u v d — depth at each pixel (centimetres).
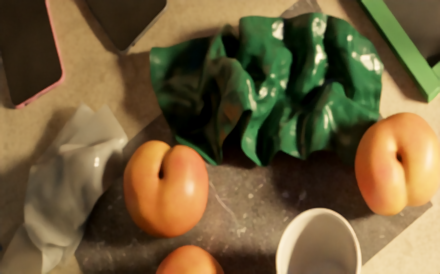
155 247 100.4
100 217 101.2
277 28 103.7
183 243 100.5
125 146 103.0
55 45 105.0
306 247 96.0
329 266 99.0
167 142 103.0
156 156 95.3
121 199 101.6
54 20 106.7
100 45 105.8
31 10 106.0
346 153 101.7
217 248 100.3
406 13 105.3
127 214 101.3
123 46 104.7
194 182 94.9
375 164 94.2
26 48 105.0
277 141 99.4
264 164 101.2
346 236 92.4
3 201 102.0
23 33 105.4
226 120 97.3
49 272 100.1
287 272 93.6
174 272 92.1
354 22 105.8
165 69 103.4
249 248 100.2
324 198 101.3
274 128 100.8
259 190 101.6
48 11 106.0
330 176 101.8
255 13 106.2
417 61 102.6
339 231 93.0
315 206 101.1
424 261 99.8
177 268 92.1
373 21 105.3
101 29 106.3
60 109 104.2
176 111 101.4
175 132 102.8
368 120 100.3
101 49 105.7
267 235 100.5
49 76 104.2
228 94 96.6
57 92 104.7
